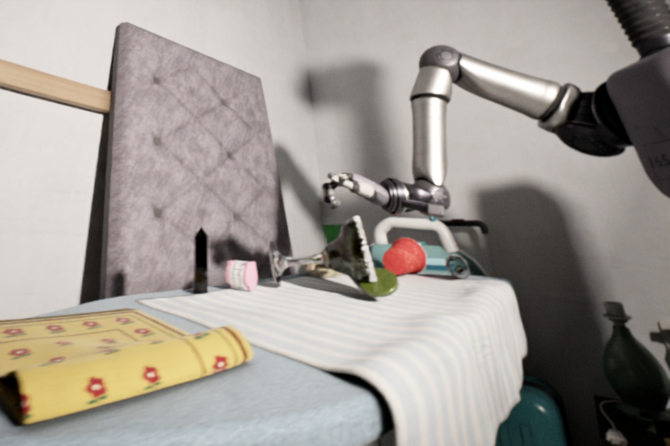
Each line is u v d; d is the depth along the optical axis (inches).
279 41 73.07
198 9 58.94
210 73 50.20
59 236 33.06
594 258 34.54
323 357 10.90
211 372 9.56
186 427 7.01
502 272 40.65
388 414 8.40
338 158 64.64
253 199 44.04
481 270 28.20
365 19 69.95
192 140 41.85
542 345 35.17
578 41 42.18
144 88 40.53
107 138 40.22
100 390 7.55
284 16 78.20
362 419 7.94
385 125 59.83
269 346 11.90
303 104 71.23
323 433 7.44
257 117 52.98
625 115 18.00
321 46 76.43
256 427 7.23
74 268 32.87
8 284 28.77
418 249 28.29
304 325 14.55
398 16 64.50
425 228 32.57
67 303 31.28
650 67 16.66
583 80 40.60
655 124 16.20
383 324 14.56
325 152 67.18
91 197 36.58
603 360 28.11
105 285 28.94
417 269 27.55
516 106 24.15
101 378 7.83
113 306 16.30
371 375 8.99
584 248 35.50
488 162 46.16
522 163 43.03
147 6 51.44
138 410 7.54
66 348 10.00
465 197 46.91
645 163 16.84
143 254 30.63
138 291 28.65
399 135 57.37
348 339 12.73
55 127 36.63
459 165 48.91
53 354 9.61
